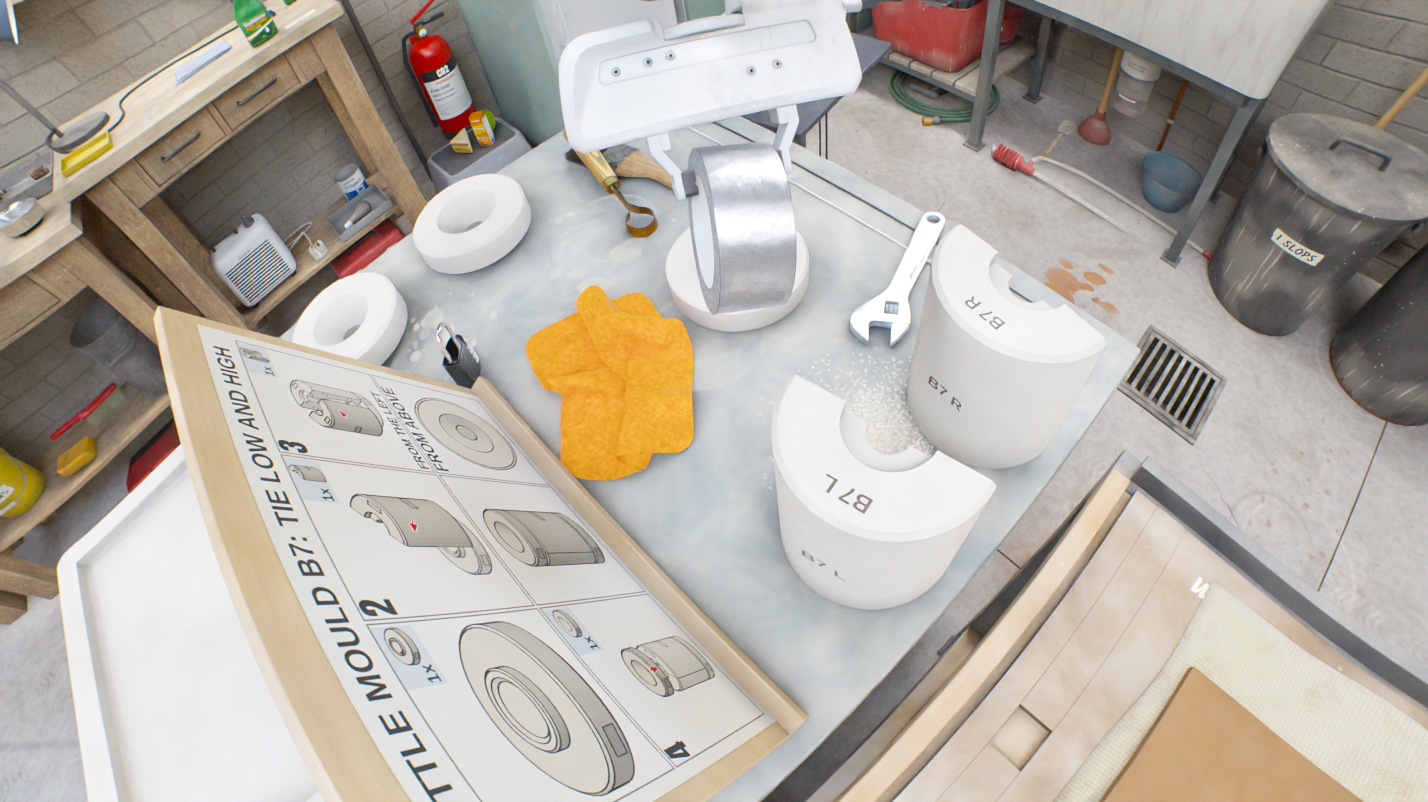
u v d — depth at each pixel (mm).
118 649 549
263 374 403
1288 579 436
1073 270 1724
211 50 1323
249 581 254
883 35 2003
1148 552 488
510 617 375
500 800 247
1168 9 1210
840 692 480
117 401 1676
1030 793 408
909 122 2144
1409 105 1277
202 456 294
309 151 1906
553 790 273
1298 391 1423
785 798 1149
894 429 592
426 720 261
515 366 686
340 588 296
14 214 1150
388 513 380
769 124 962
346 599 292
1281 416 1396
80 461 1524
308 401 419
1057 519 1367
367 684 256
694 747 371
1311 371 1447
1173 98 1774
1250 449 1367
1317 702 394
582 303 690
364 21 1760
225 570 254
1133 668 442
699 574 545
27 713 1367
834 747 1190
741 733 416
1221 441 1392
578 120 387
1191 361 1515
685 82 391
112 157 1122
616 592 487
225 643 544
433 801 224
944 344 474
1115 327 1608
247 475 311
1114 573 485
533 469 586
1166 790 378
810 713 474
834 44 397
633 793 303
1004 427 496
